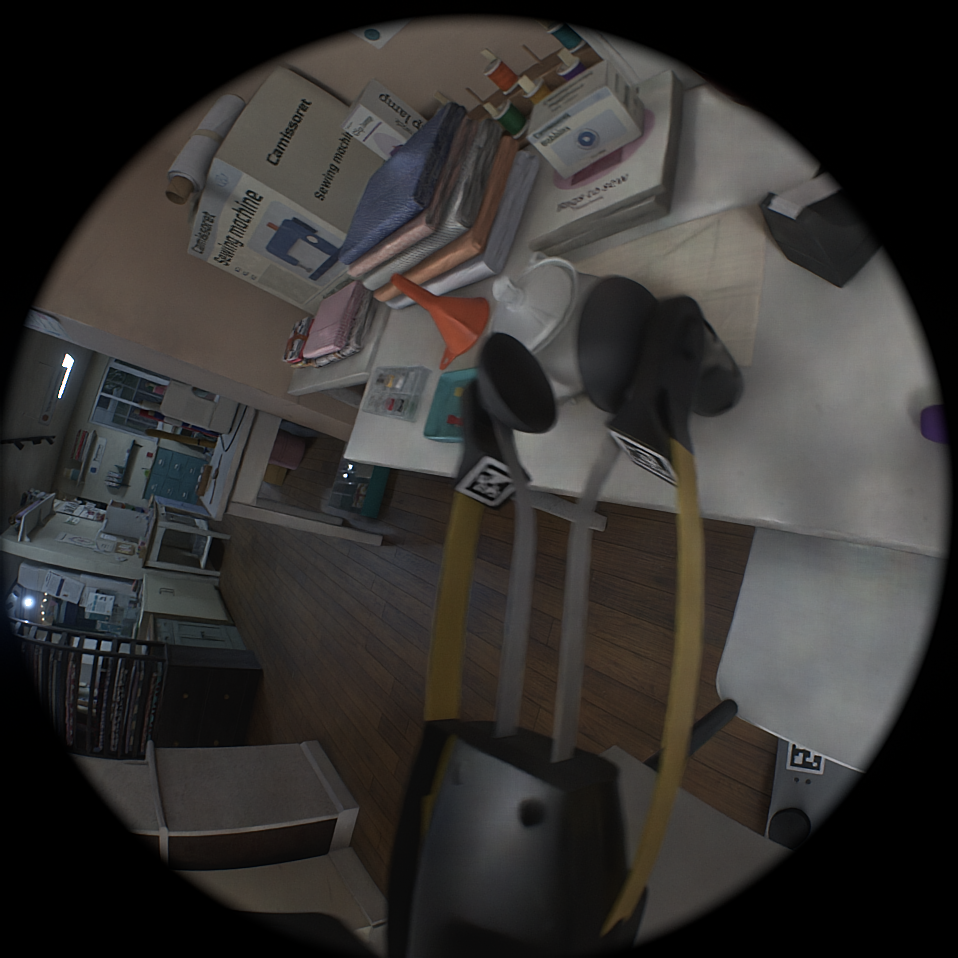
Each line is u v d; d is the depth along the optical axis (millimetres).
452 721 121
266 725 2532
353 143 695
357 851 1553
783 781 578
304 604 2510
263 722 2580
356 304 767
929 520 166
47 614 6367
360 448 667
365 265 567
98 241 820
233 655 2855
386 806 1497
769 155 268
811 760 558
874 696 337
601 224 364
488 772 101
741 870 204
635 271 344
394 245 496
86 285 826
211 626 3350
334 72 612
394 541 1924
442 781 113
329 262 823
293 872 1368
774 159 264
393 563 1882
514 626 123
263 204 669
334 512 2516
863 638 361
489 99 561
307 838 1480
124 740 2400
